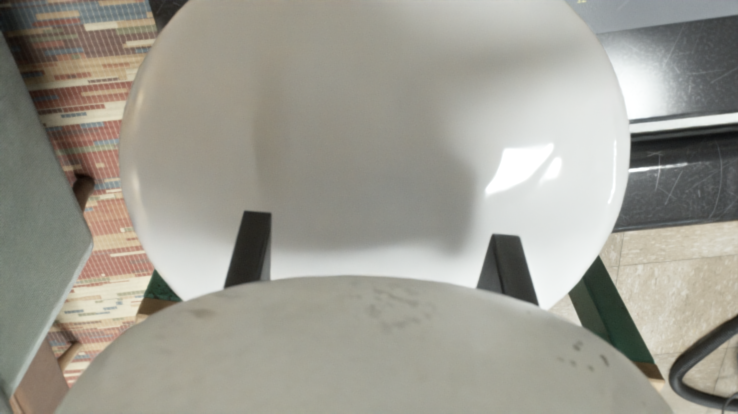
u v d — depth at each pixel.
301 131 0.098
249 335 0.058
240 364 0.055
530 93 0.097
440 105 0.097
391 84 0.094
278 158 0.101
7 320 0.843
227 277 0.083
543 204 0.108
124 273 1.368
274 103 0.096
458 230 0.110
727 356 1.584
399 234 0.110
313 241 0.110
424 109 0.097
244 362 0.055
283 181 0.103
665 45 0.242
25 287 0.890
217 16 0.090
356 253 0.112
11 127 0.895
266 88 0.095
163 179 0.104
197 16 0.091
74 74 1.108
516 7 0.091
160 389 0.055
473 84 0.095
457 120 0.098
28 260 0.904
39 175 0.958
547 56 0.094
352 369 0.054
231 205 0.106
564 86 0.097
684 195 0.287
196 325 0.061
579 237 0.114
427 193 0.105
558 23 0.093
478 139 0.100
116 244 1.323
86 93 1.129
